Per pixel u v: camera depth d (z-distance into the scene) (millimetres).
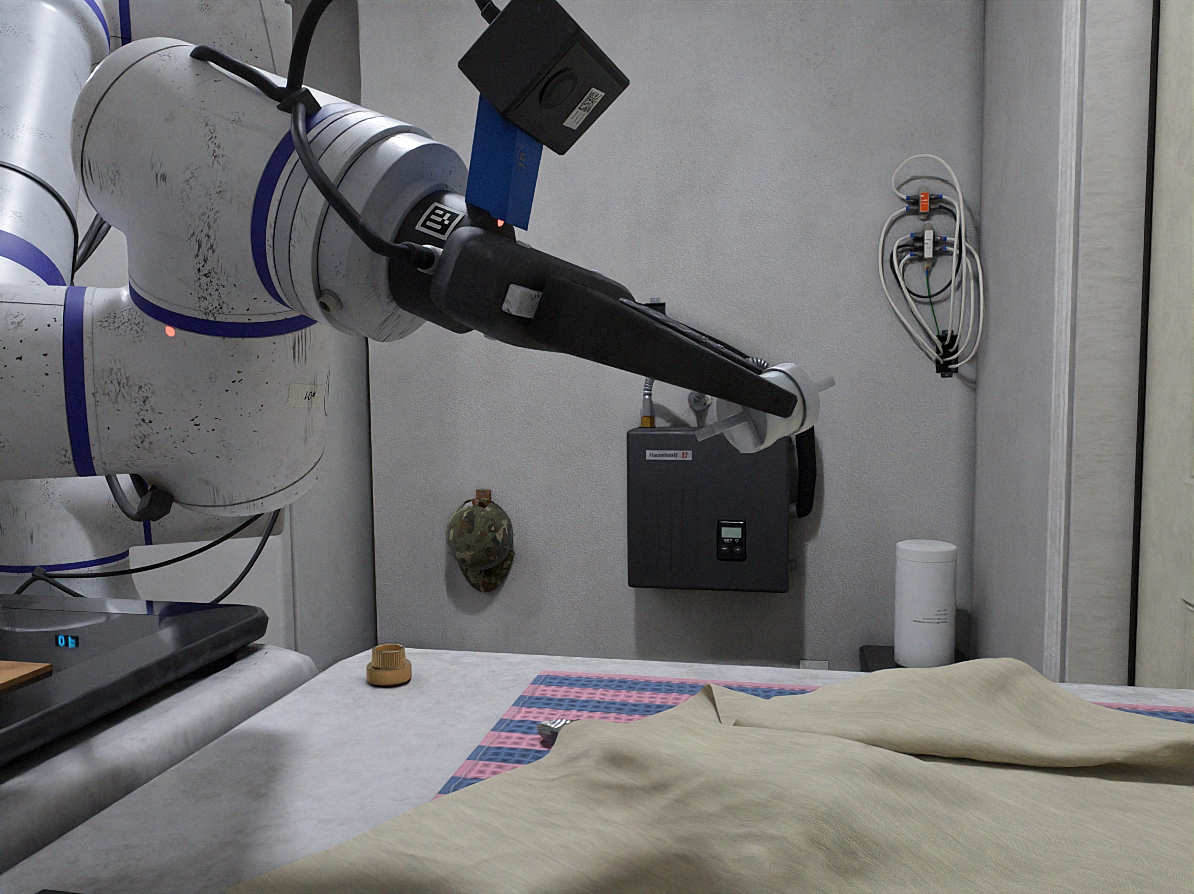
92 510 1143
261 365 464
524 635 2477
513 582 2471
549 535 2439
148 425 460
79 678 564
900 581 2062
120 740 535
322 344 494
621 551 2403
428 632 2532
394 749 507
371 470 2656
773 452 2158
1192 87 1245
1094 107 1386
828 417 2269
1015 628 1798
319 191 379
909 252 2200
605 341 340
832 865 353
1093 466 1427
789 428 360
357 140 386
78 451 455
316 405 509
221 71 417
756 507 2176
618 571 2409
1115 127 1383
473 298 328
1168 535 1314
